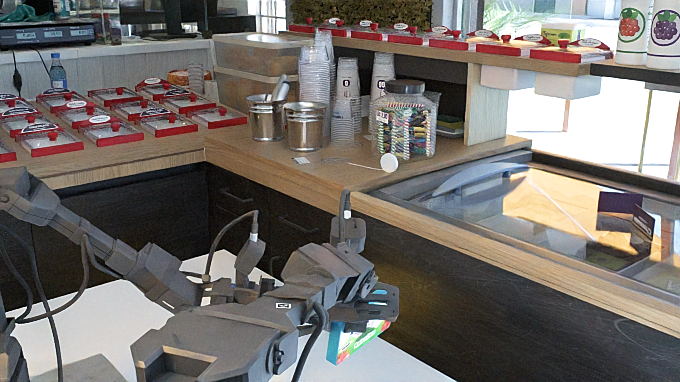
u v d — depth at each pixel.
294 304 0.620
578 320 1.220
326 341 1.382
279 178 1.890
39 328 1.427
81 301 1.545
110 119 2.239
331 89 2.345
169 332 0.511
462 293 1.432
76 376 1.238
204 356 0.481
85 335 1.400
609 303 1.162
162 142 2.146
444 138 2.138
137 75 3.179
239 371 0.465
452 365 1.499
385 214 1.571
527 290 1.297
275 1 3.549
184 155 2.160
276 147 2.022
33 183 0.968
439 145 2.051
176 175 2.174
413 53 2.136
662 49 1.617
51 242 1.950
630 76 1.663
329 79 2.338
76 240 0.938
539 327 1.292
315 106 2.028
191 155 2.176
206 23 3.401
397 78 2.502
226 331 0.520
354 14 2.997
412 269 1.540
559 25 1.963
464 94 2.271
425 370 1.282
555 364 1.279
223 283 1.027
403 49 2.167
